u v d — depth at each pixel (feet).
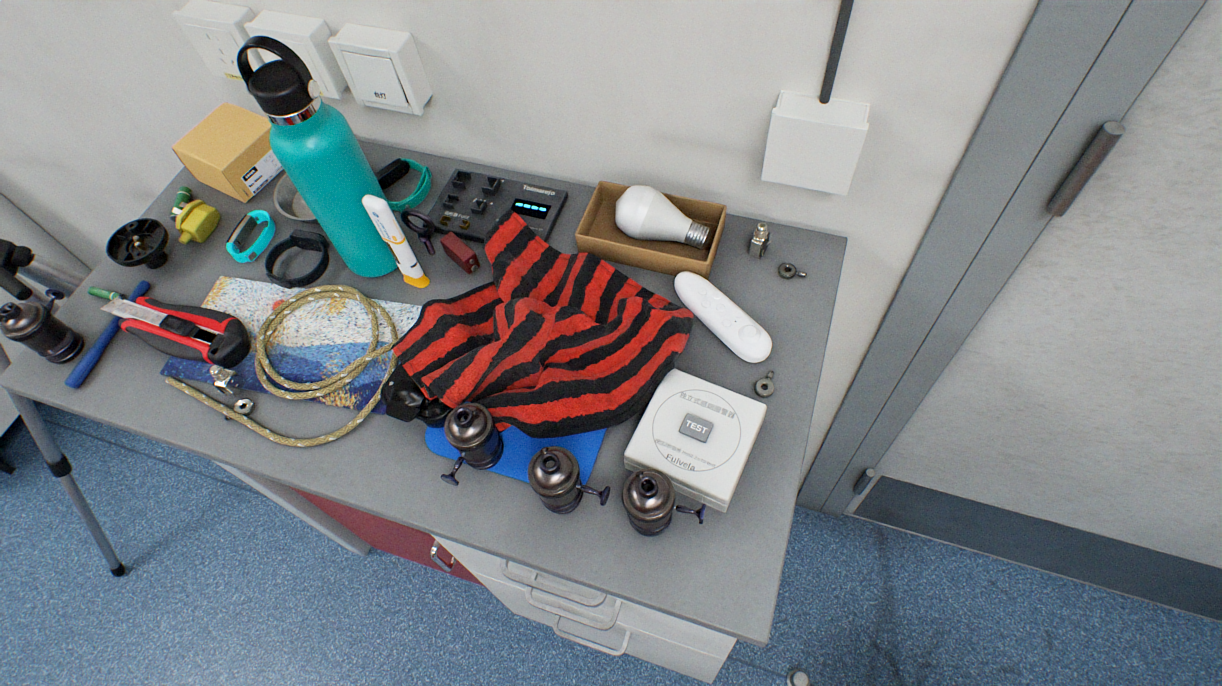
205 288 2.625
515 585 3.339
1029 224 2.230
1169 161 1.944
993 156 2.065
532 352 2.135
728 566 1.951
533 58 2.374
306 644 4.713
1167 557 3.876
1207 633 4.362
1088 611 4.475
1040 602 4.523
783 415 2.181
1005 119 1.954
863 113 2.076
